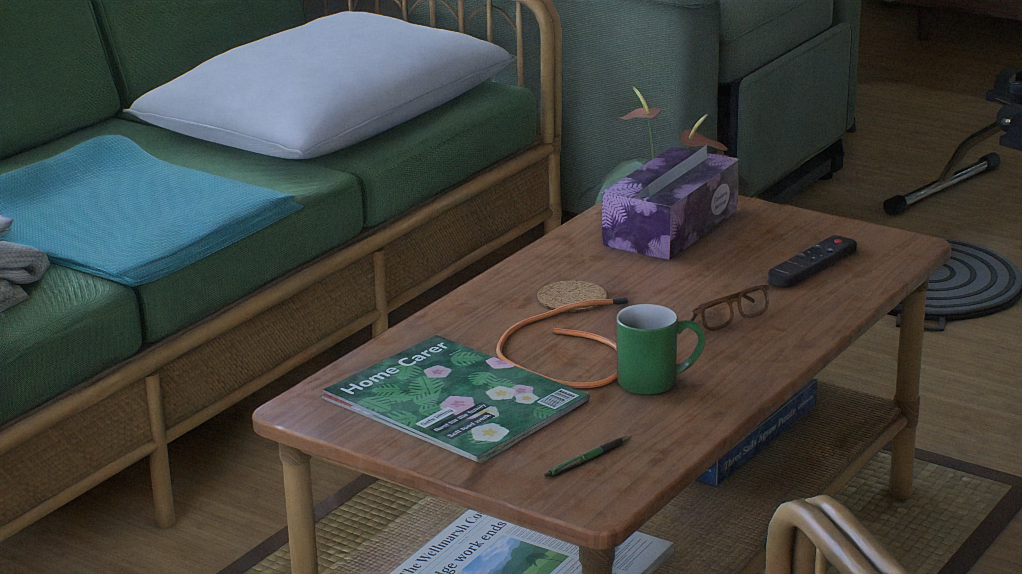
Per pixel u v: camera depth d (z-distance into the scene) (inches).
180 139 135.36
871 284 107.95
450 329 103.89
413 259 135.02
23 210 121.69
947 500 119.27
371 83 131.52
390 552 103.19
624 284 108.76
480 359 99.59
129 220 119.79
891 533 115.91
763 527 104.62
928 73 196.87
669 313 96.71
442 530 105.12
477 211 140.52
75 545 117.22
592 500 87.07
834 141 163.12
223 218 119.86
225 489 122.96
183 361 116.93
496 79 153.23
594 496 87.39
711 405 95.17
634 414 94.50
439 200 136.15
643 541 102.42
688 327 96.15
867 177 170.50
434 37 139.17
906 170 171.84
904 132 180.92
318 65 132.35
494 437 91.89
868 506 118.83
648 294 107.44
